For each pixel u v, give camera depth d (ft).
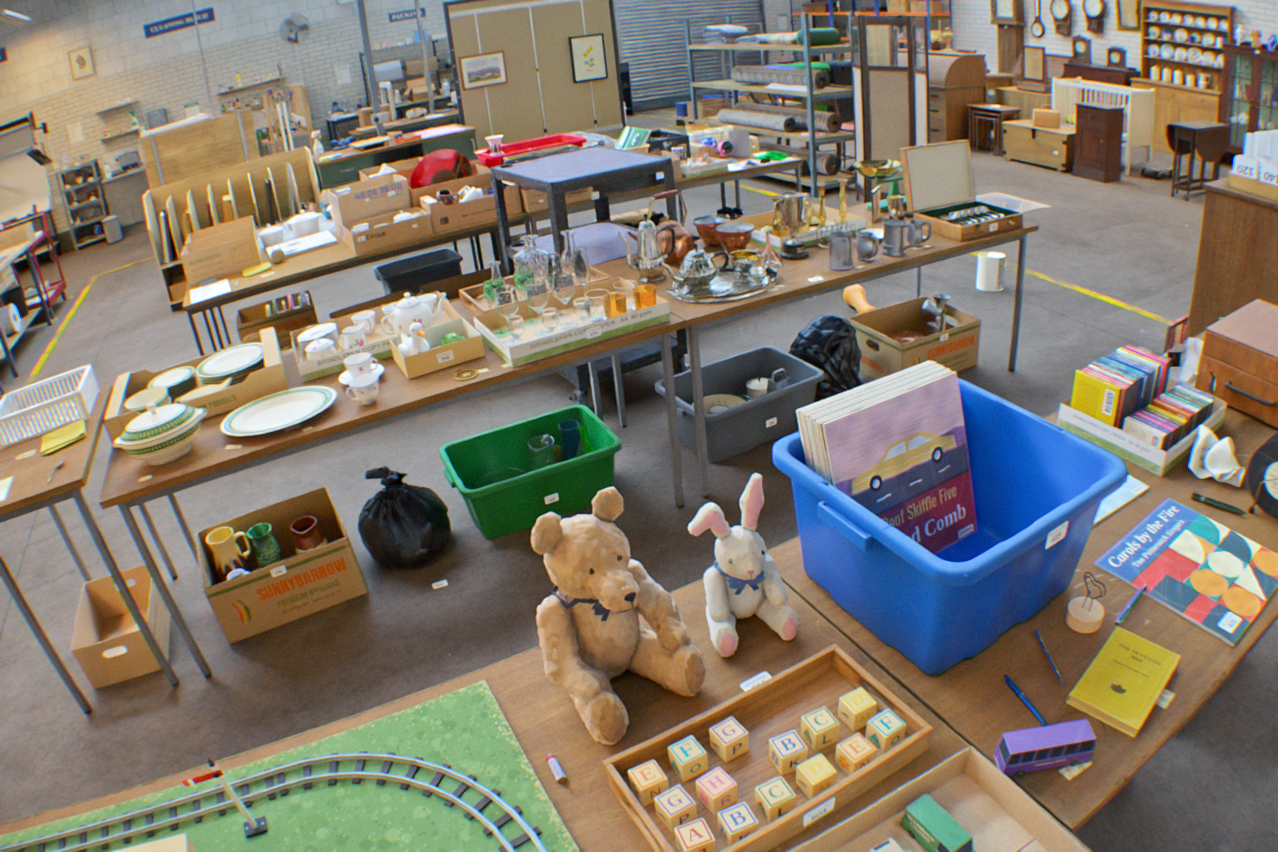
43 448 6.574
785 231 10.138
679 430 10.665
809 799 3.219
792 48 20.812
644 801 3.272
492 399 12.601
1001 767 3.151
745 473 9.997
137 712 6.927
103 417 7.294
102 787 6.012
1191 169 19.991
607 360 11.895
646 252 9.352
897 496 4.414
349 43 36.263
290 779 3.477
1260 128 23.017
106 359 16.997
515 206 13.820
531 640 7.700
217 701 7.093
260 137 30.820
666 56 44.199
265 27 33.961
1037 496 4.327
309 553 8.003
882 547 3.687
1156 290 14.202
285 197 21.739
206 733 6.701
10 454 6.641
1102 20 29.016
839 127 22.391
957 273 15.781
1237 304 10.452
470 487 10.043
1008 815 2.953
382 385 7.677
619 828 3.215
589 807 3.331
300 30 33.996
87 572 8.374
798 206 9.501
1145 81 27.109
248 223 14.839
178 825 3.185
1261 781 4.812
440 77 39.160
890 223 9.706
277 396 7.530
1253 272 10.016
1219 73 24.947
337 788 3.431
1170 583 4.006
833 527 3.840
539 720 3.828
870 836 3.000
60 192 30.997
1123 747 3.134
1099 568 4.266
